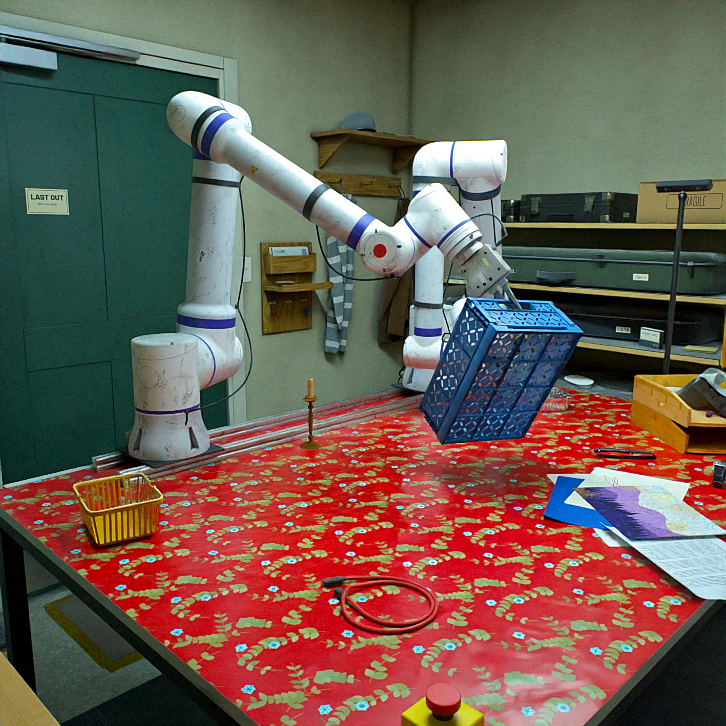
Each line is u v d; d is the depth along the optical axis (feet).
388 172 12.348
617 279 8.501
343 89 11.330
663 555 4.197
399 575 3.942
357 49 11.420
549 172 10.750
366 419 7.039
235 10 9.722
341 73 11.251
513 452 6.101
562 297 9.822
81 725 5.571
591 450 6.171
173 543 4.315
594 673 3.090
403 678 3.046
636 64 9.609
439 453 6.059
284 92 10.511
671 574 3.949
